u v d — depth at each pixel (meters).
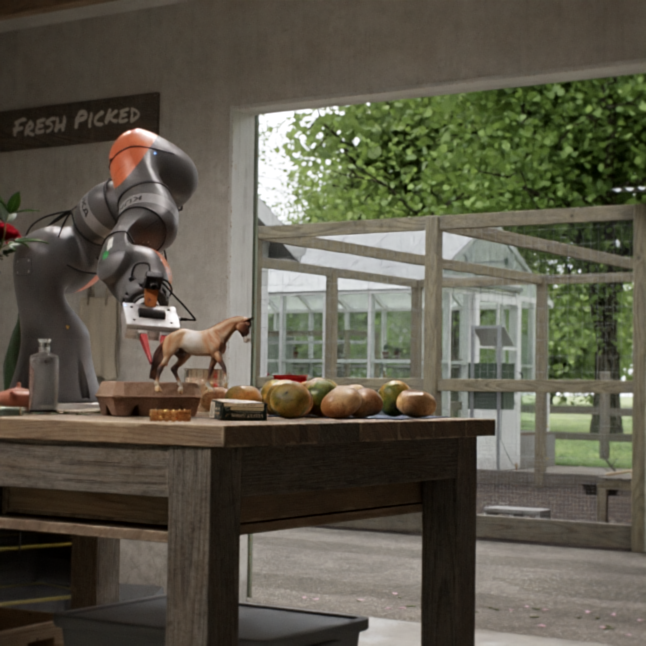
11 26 7.135
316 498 2.882
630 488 9.147
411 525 9.635
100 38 6.899
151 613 3.096
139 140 3.389
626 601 6.716
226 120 6.473
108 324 6.720
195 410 3.013
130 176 3.328
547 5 5.646
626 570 7.880
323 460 2.734
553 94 29.257
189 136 6.584
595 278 14.145
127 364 6.732
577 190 32.501
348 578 7.387
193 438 2.461
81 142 6.915
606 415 19.952
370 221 9.898
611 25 5.499
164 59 6.681
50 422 2.640
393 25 6.021
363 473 2.851
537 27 5.665
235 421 2.671
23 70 7.167
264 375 15.271
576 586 7.205
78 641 3.011
